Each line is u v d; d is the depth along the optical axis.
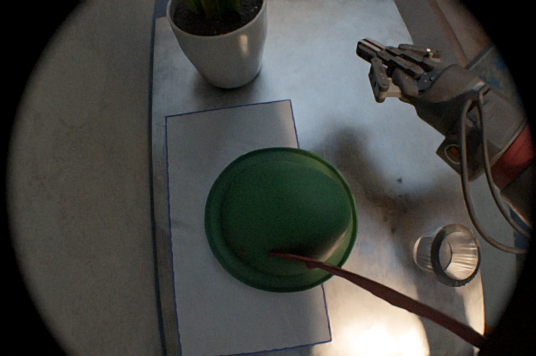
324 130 0.407
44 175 0.188
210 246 0.356
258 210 0.280
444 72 0.224
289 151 0.394
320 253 0.266
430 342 0.335
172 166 0.395
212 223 0.371
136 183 0.359
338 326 0.343
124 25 0.353
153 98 0.423
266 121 0.410
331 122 0.410
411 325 0.341
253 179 0.316
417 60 0.263
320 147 0.401
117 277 0.277
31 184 0.172
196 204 0.382
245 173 0.356
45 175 0.190
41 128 0.187
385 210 0.379
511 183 0.190
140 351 0.288
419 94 0.246
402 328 0.341
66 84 0.223
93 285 0.232
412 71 0.252
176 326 0.344
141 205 0.366
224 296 0.353
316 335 0.340
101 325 0.229
